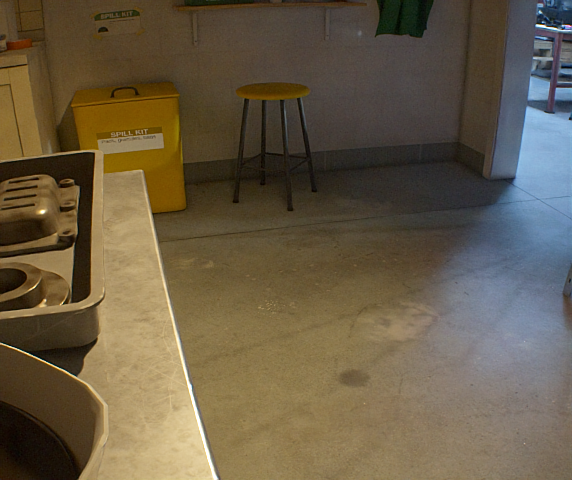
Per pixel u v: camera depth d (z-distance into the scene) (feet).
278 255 7.318
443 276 6.806
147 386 1.134
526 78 8.909
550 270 6.900
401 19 8.762
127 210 1.954
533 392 4.873
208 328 5.873
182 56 8.479
